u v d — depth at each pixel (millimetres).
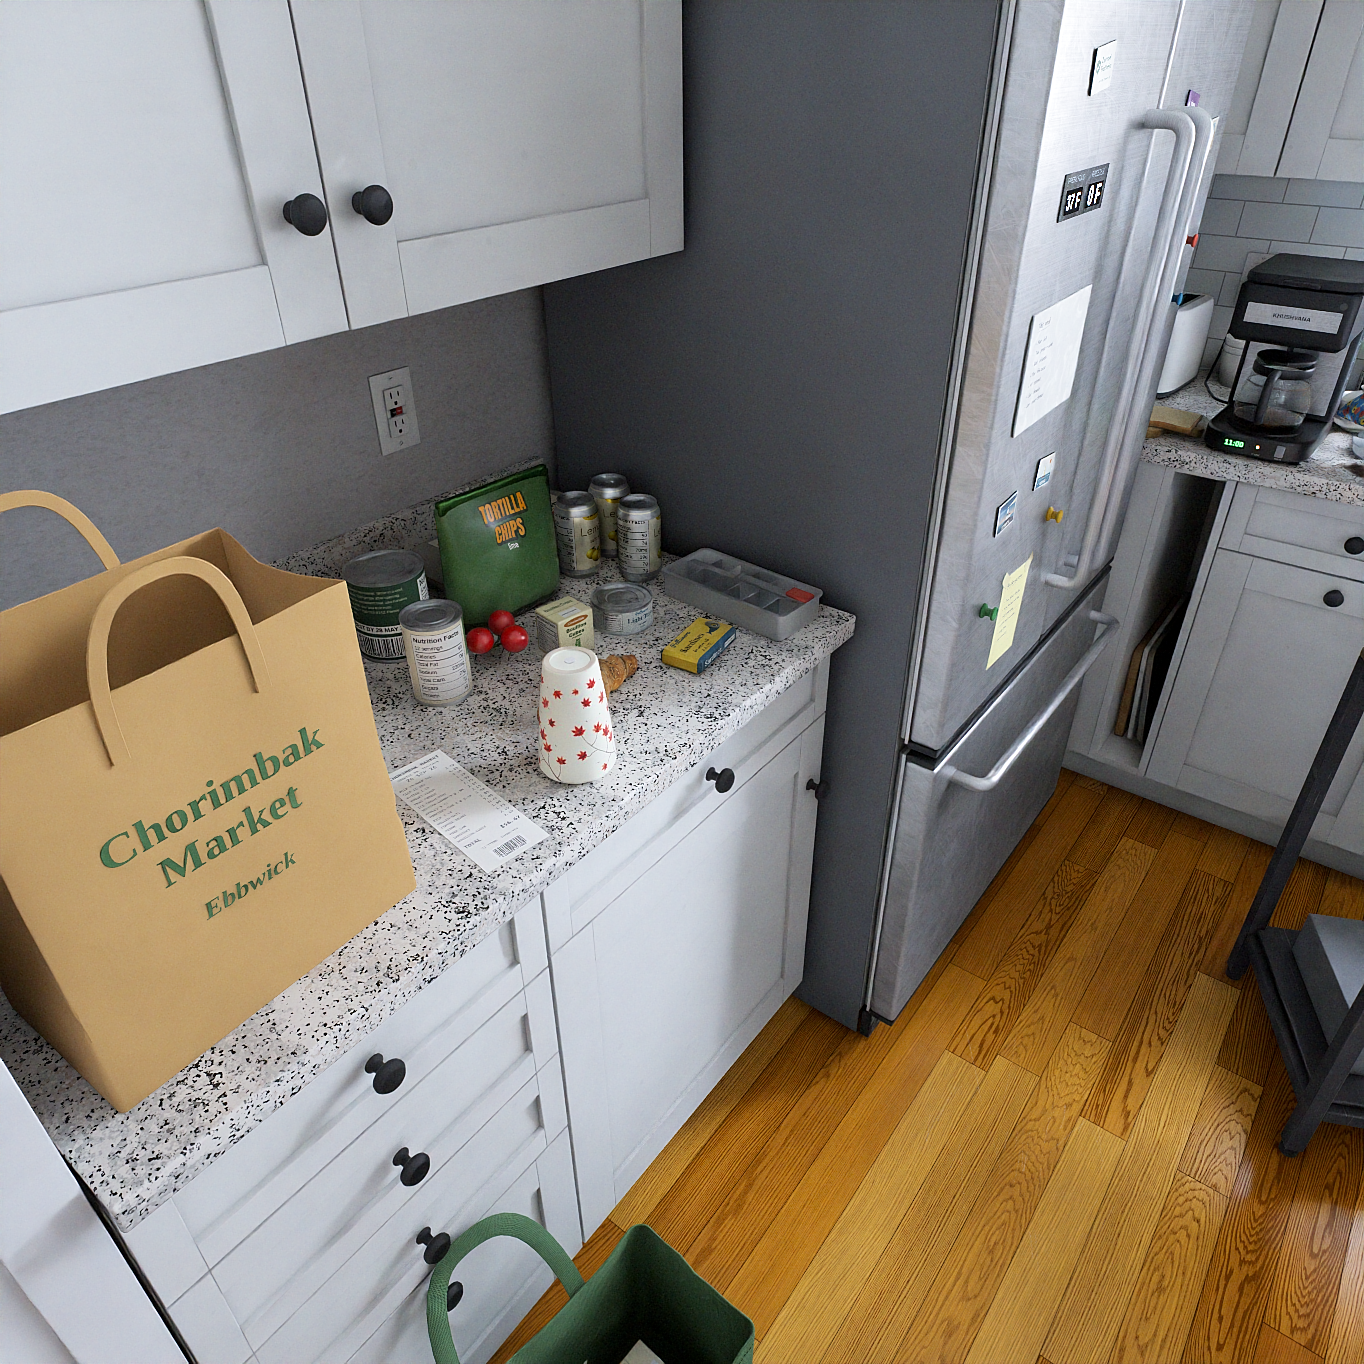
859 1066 1837
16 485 1068
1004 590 1444
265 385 1257
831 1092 1792
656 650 1335
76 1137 747
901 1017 1928
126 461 1152
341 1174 946
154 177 785
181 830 727
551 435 1702
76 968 691
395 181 953
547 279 1139
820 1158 1687
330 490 1385
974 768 1651
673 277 1365
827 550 1410
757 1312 1483
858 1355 1434
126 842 692
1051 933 2106
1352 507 1859
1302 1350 1436
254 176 838
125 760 671
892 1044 1876
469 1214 1164
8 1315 709
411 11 910
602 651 1334
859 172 1144
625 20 1115
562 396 1598
